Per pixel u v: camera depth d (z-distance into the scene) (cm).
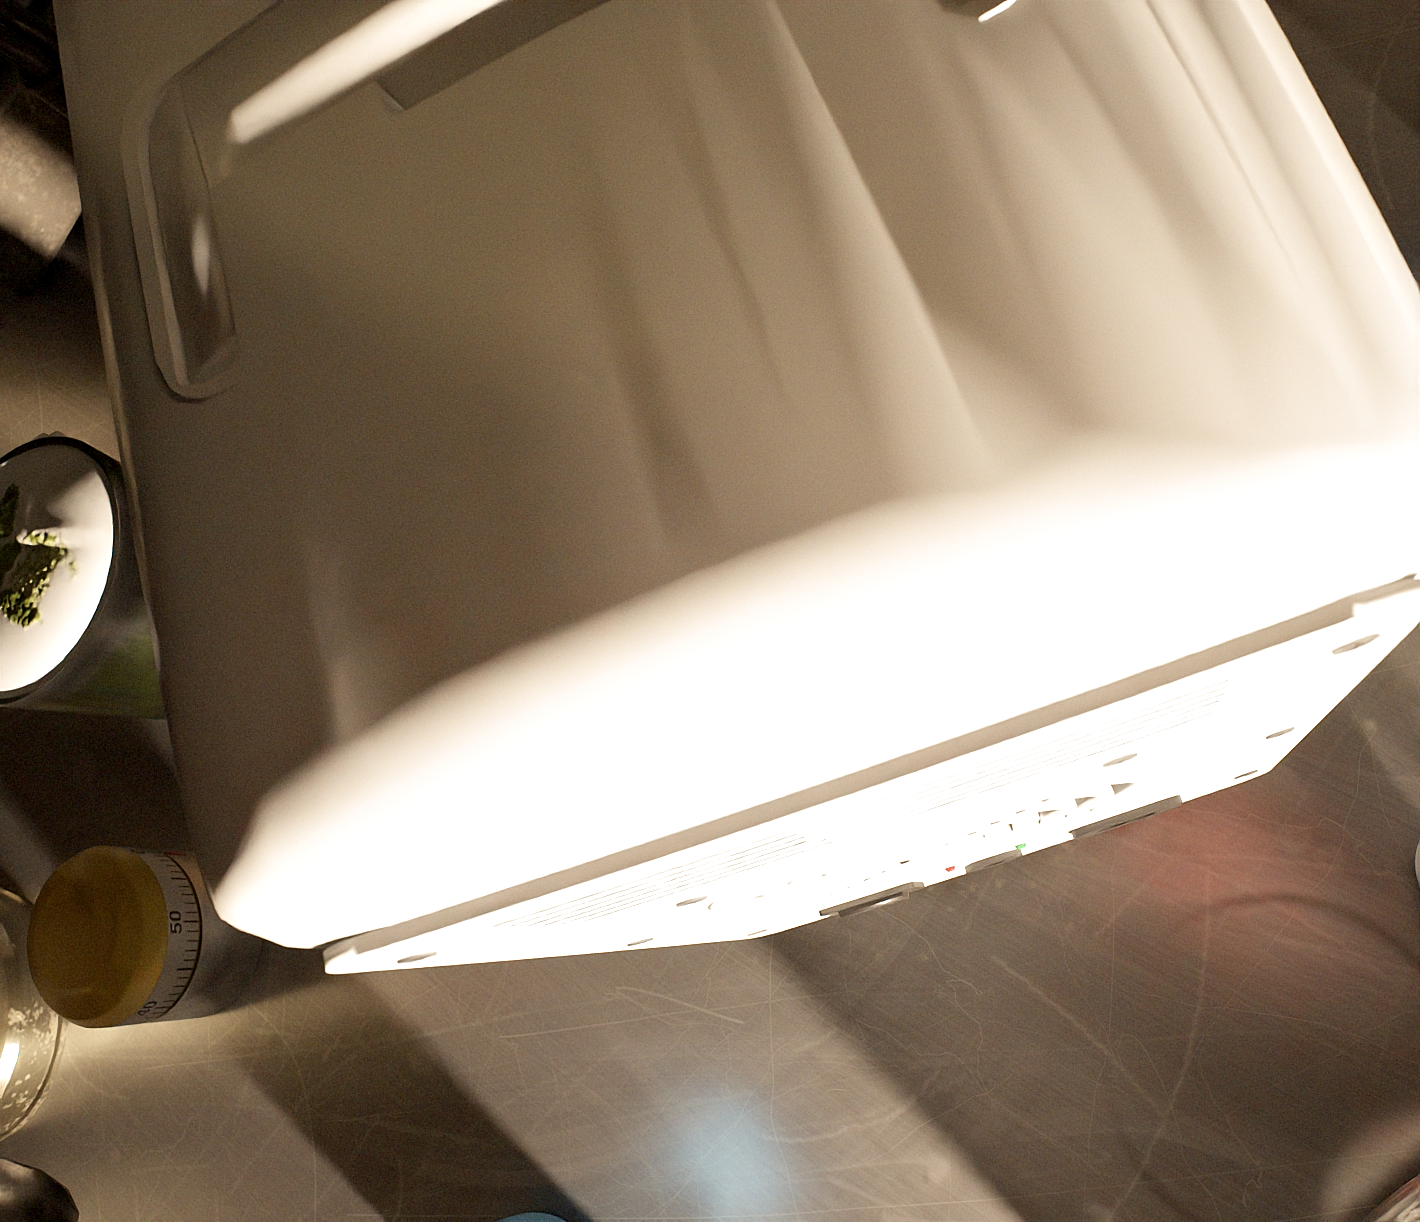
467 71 14.6
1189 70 11.6
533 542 12.6
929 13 12.2
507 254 13.2
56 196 53.2
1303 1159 30.2
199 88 15.5
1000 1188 32.7
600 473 12.4
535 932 17.9
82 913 38.4
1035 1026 33.3
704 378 12.2
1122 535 11.0
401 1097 39.7
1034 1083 33.0
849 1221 33.8
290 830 13.5
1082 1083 32.6
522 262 13.1
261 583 14.0
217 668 14.2
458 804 13.0
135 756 47.1
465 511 12.9
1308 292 11.0
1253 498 10.8
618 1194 36.4
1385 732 31.8
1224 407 10.9
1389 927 30.7
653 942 25.6
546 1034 38.4
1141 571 11.1
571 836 13.4
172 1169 42.2
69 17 17.4
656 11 13.0
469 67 14.6
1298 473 10.7
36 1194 31.8
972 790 16.2
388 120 14.0
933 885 35.2
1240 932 32.0
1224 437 10.8
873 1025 34.9
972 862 29.5
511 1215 37.4
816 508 11.6
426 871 13.6
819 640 11.7
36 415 54.0
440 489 13.1
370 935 15.2
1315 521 10.8
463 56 14.4
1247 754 23.4
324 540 13.6
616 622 12.1
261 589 13.9
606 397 12.5
